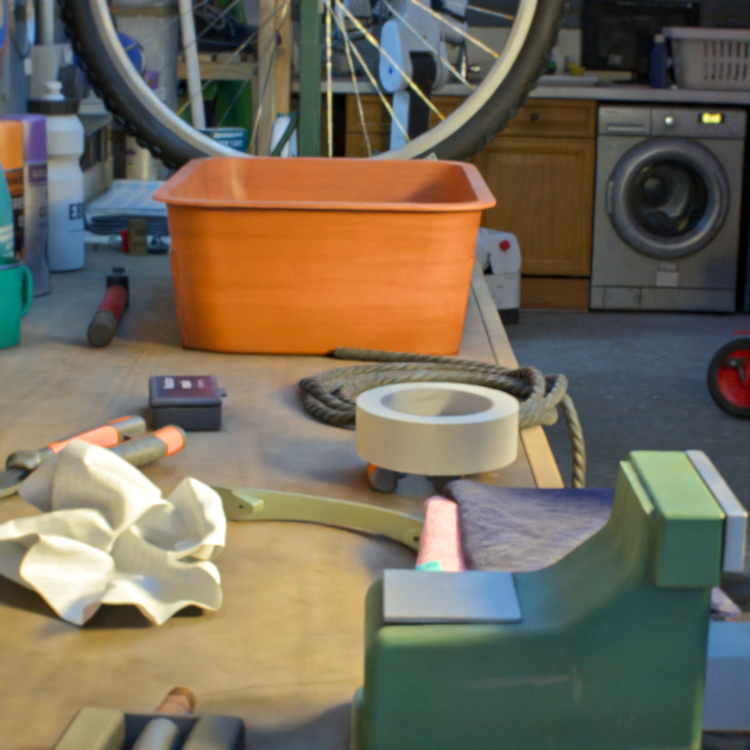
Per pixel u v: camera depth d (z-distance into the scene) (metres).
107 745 0.742
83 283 2.060
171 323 1.819
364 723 0.727
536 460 1.305
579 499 1.089
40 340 1.717
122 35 2.667
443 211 1.619
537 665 0.718
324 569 1.046
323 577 1.032
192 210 1.622
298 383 1.548
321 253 1.631
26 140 1.923
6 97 2.093
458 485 1.097
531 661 0.717
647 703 0.721
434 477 1.208
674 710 0.722
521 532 1.020
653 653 0.717
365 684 0.723
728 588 3.391
